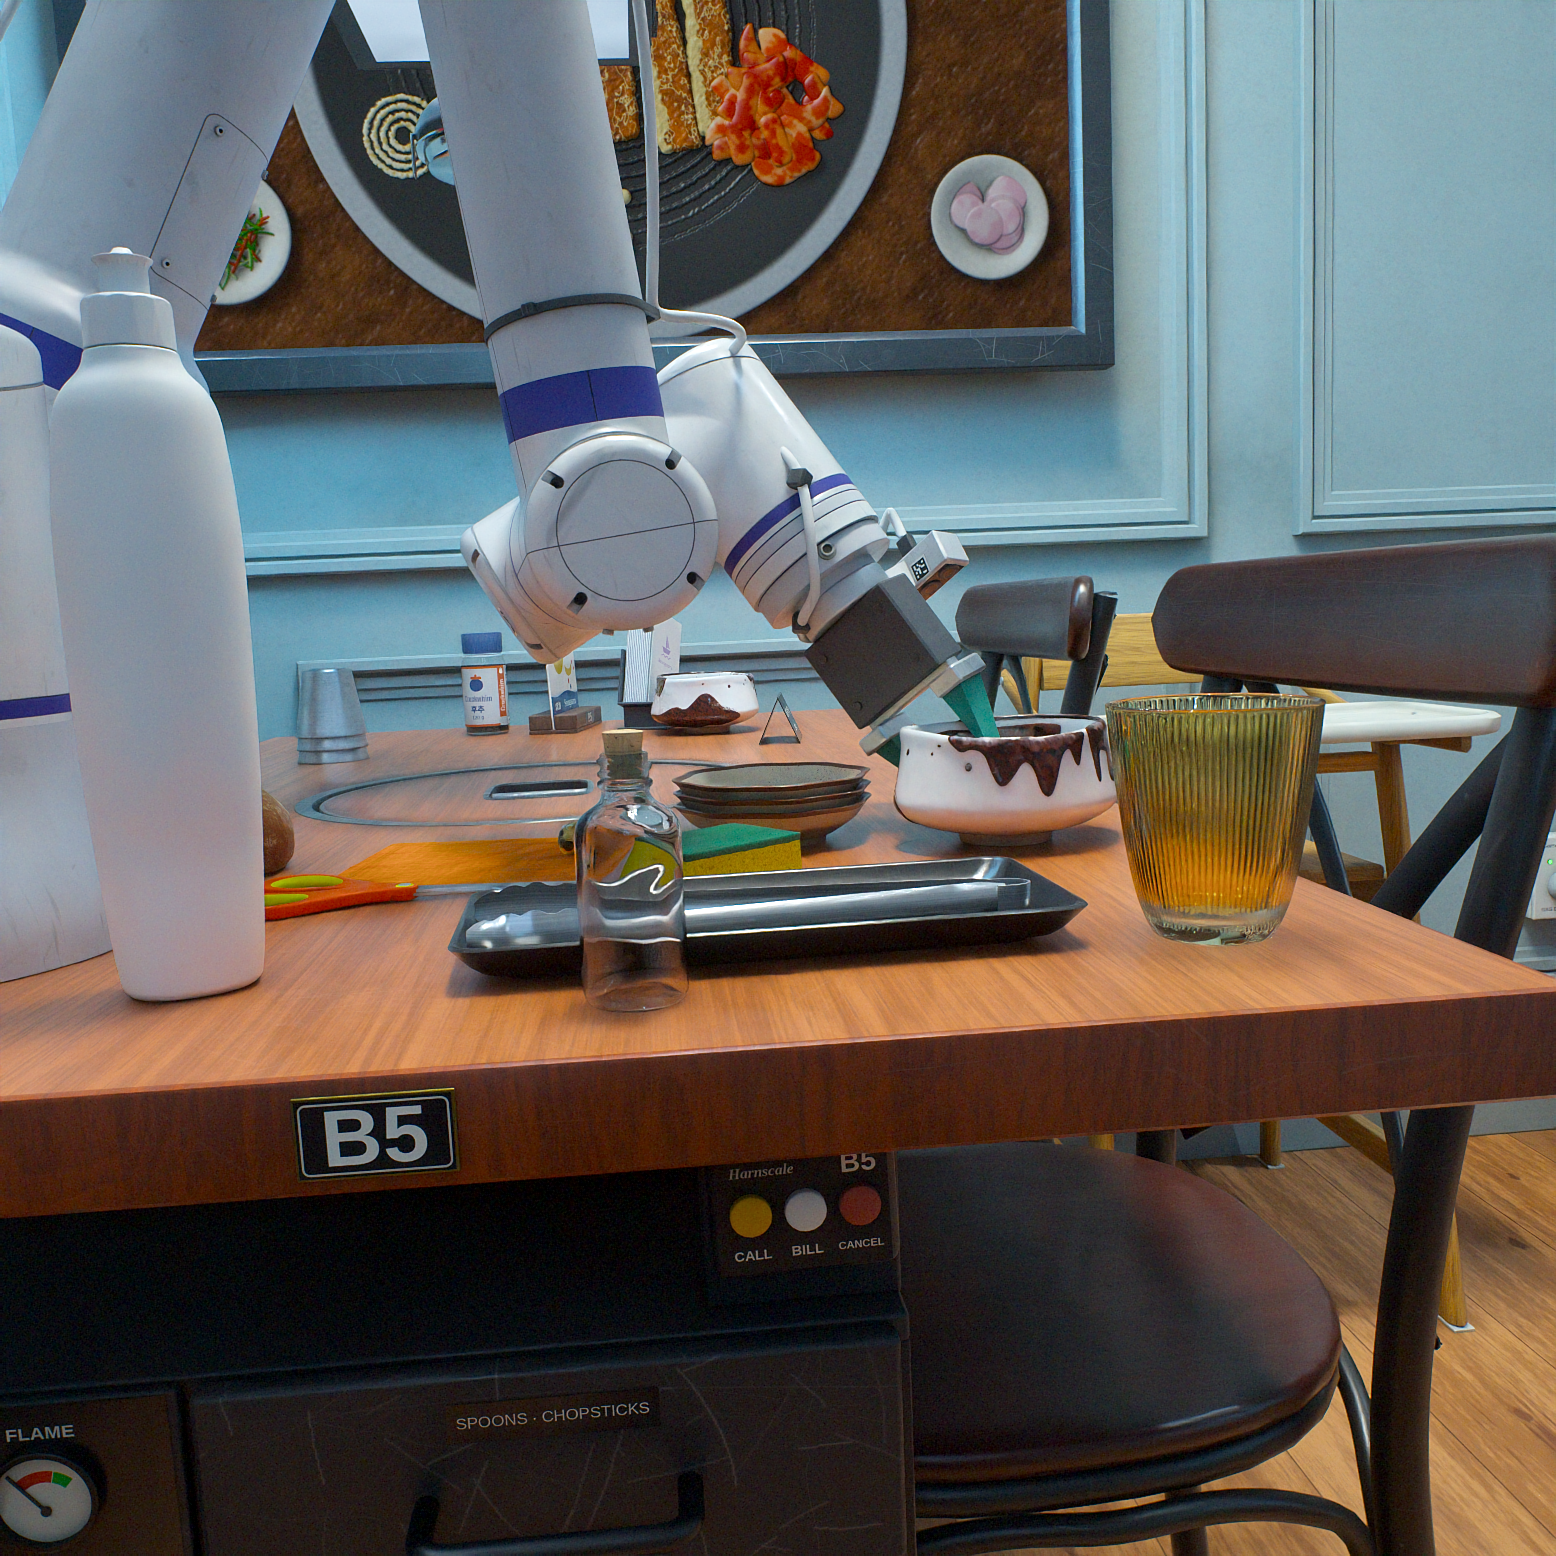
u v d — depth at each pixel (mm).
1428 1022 463
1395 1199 708
